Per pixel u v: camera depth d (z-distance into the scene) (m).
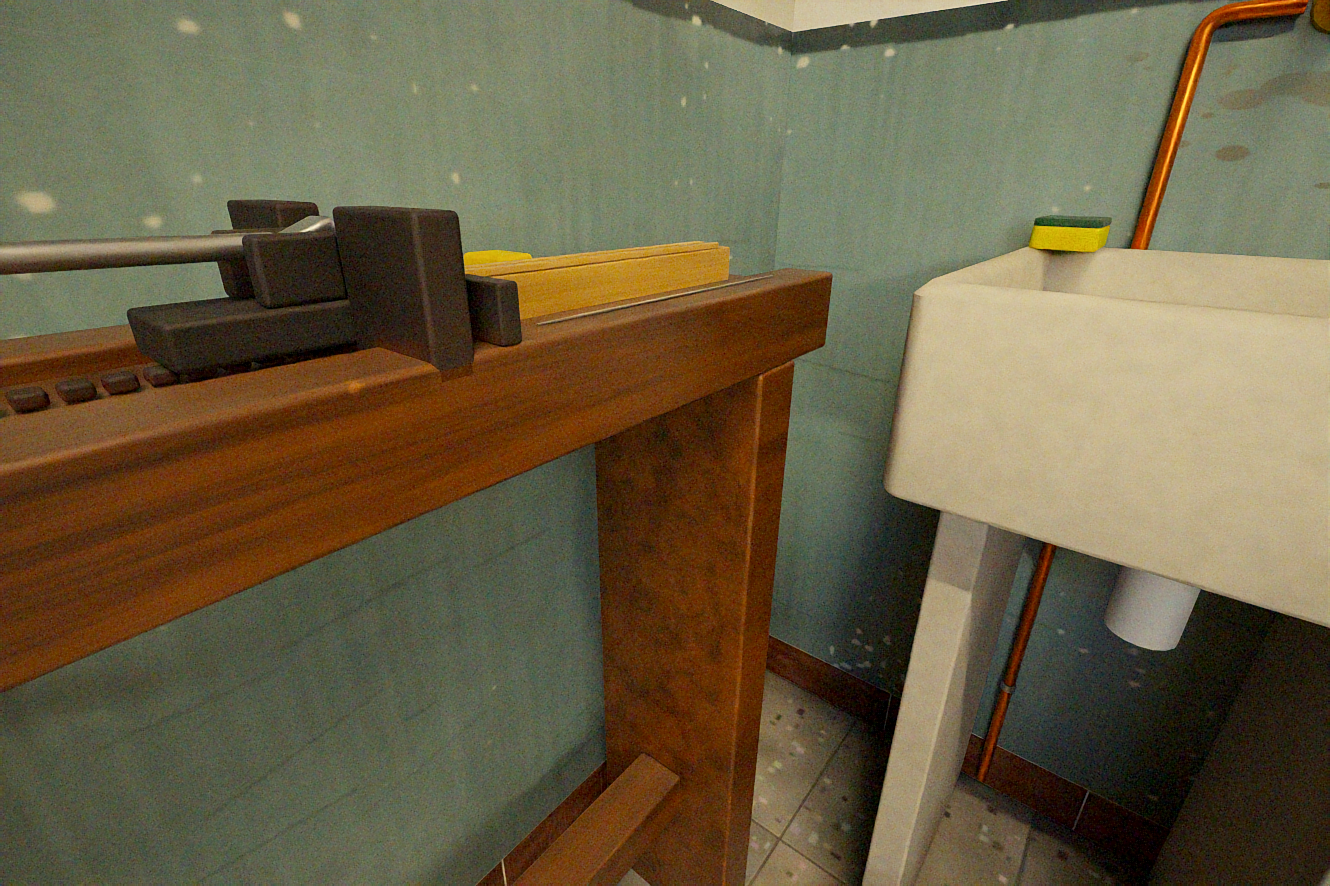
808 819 0.973
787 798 1.006
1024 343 0.405
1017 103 0.730
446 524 0.613
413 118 0.488
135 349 0.304
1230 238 0.651
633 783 0.739
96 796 0.435
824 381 0.995
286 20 0.408
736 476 0.553
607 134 0.648
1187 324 0.351
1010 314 0.405
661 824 0.738
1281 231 0.626
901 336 0.896
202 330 0.259
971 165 0.778
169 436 0.200
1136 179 0.684
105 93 0.351
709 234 0.831
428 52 0.484
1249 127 0.618
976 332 0.421
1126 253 0.682
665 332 0.389
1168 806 0.861
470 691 0.697
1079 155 0.708
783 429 0.562
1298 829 0.500
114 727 0.433
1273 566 0.359
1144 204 0.674
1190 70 0.619
